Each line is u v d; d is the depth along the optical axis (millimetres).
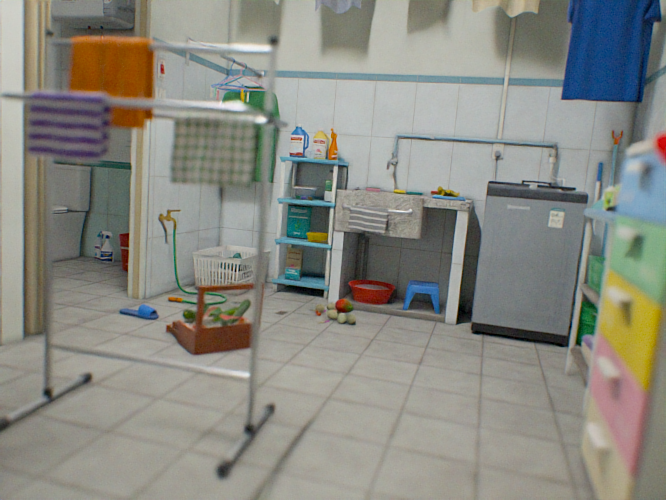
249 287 2701
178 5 3587
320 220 4248
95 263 4621
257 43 4232
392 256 4126
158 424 1919
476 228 3937
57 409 1970
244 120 1912
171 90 3607
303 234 4136
